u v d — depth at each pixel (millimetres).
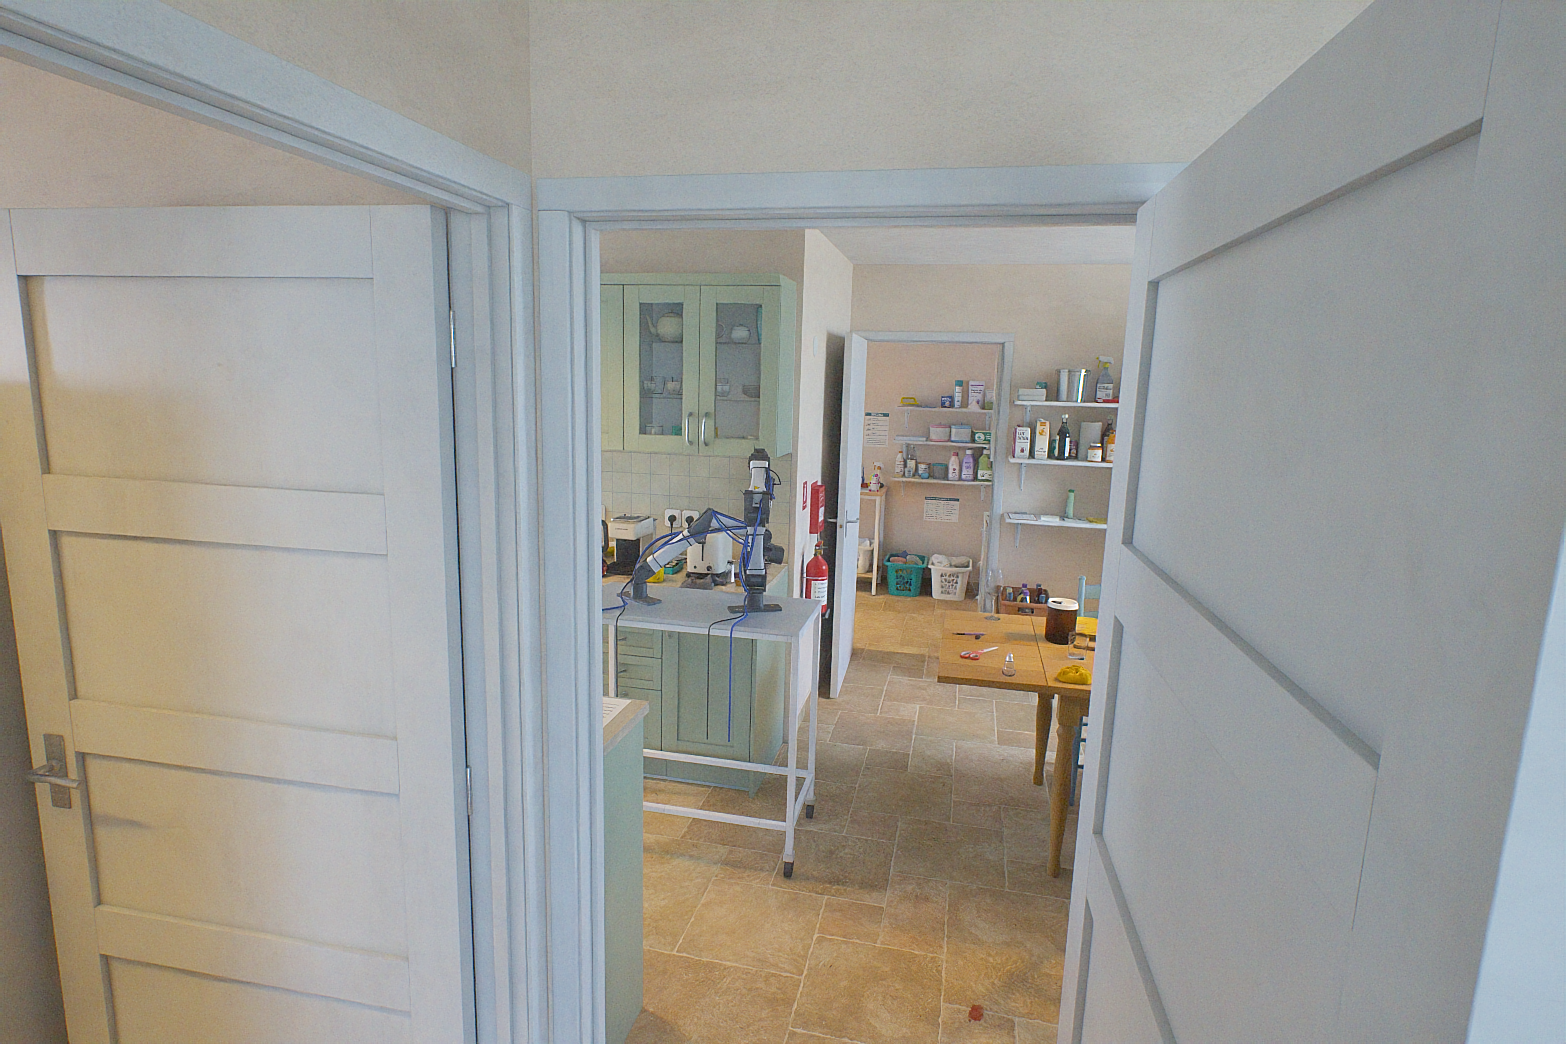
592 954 1626
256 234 1335
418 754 1435
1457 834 396
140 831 1601
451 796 1436
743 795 3604
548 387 1395
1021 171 1180
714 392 3585
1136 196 1155
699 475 3999
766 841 3252
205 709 1524
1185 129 1138
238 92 809
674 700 3585
